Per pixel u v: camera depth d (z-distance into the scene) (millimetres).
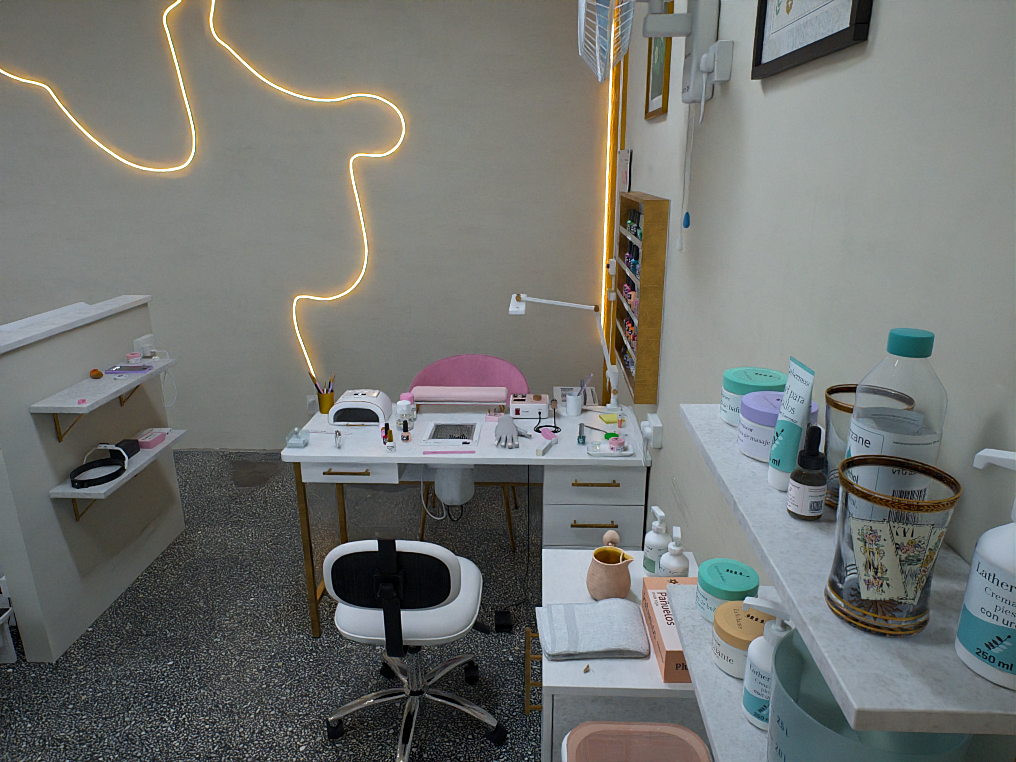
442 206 3766
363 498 3644
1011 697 441
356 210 3793
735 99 1313
